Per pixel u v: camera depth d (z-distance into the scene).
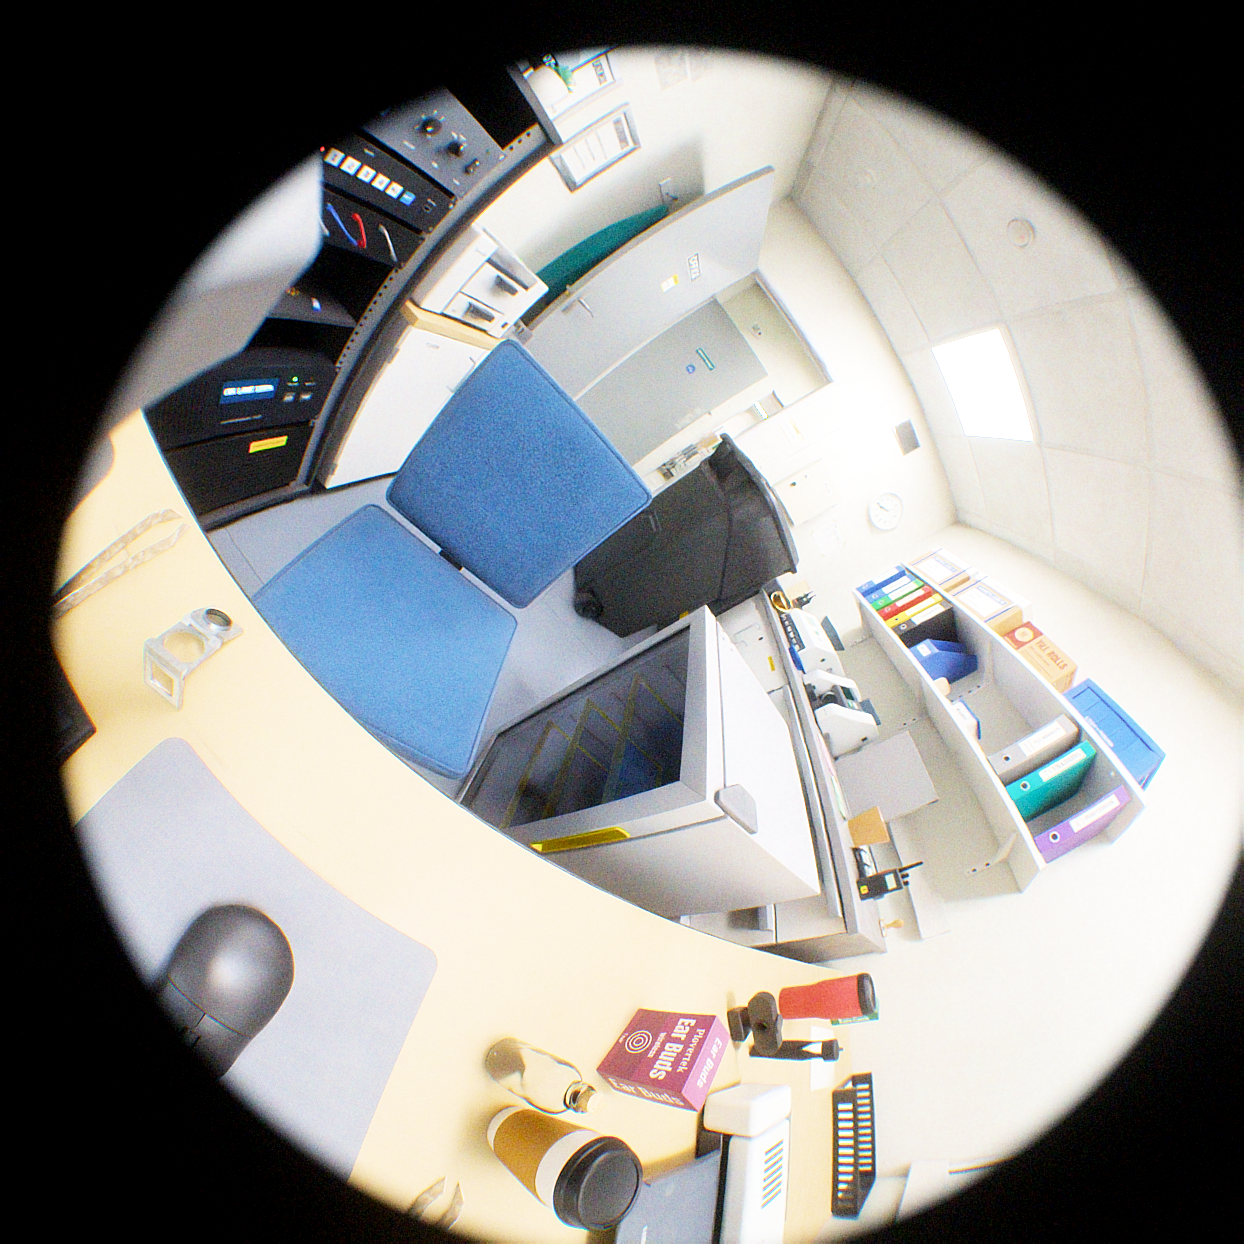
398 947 0.141
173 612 0.091
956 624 1.323
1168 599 0.478
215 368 0.184
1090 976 0.263
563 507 0.631
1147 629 0.615
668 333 2.431
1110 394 0.392
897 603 1.510
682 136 0.422
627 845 0.444
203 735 0.096
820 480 1.974
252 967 0.056
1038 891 0.544
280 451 0.490
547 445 0.542
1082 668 0.821
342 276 0.334
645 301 1.229
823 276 1.252
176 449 0.210
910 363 1.397
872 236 0.813
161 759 0.067
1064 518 0.946
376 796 0.186
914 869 0.863
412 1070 0.093
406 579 0.553
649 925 0.333
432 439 0.491
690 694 0.525
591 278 0.885
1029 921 0.507
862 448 1.877
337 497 0.833
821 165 0.582
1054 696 0.696
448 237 0.332
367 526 0.509
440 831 0.215
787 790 0.640
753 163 0.627
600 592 1.774
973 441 1.338
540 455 0.552
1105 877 0.399
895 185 0.453
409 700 0.471
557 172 0.456
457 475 0.546
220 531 0.455
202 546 0.113
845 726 1.203
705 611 0.717
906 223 0.602
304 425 0.506
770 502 1.353
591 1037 0.198
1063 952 0.369
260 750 0.127
